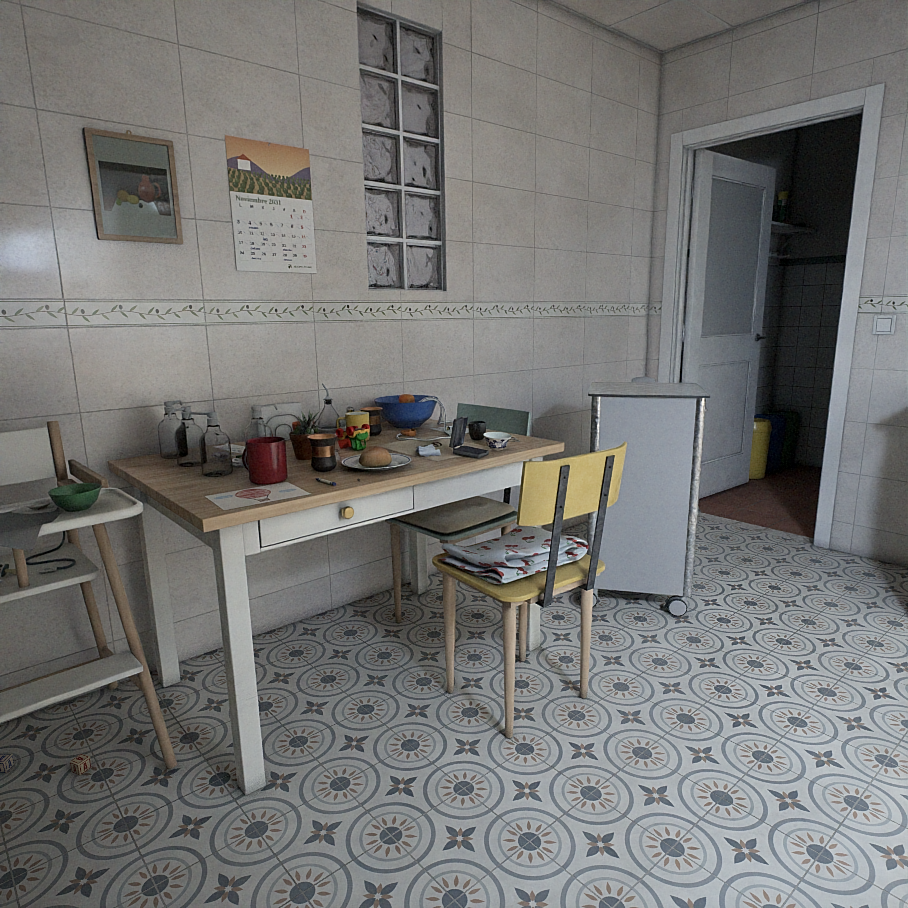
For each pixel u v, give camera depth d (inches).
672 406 92.53
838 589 108.00
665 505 95.86
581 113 123.32
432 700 78.47
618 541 98.76
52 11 67.85
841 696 78.08
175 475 69.33
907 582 110.37
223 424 86.91
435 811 60.89
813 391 190.14
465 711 76.19
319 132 89.33
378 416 90.10
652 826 58.74
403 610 102.59
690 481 94.23
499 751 69.13
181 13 75.82
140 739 71.96
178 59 76.38
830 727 72.31
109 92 72.34
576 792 63.04
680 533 96.23
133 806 62.06
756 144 168.89
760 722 73.37
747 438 171.12
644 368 150.98
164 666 81.50
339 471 70.07
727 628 95.24
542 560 71.07
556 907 50.86
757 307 163.14
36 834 58.84
